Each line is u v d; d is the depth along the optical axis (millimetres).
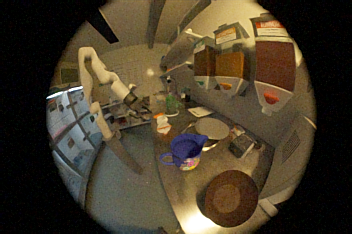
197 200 126
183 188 166
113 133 497
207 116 592
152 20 448
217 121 463
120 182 610
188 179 194
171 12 413
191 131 431
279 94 102
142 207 389
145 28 706
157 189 662
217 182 156
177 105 786
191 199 131
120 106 1846
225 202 99
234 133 381
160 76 1863
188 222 64
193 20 435
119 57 1209
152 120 557
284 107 137
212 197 124
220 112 634
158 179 801
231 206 81
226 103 548
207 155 278
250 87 322
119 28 411
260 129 302
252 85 305
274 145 197
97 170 587
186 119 559
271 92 132
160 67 1902
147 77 1881
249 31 133
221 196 121
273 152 176
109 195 342
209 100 739
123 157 569
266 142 253
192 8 318
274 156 141
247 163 198
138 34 830
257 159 193
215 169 216
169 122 527
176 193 151
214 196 127
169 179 194
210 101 728
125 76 1557
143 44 1334
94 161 708
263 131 281
